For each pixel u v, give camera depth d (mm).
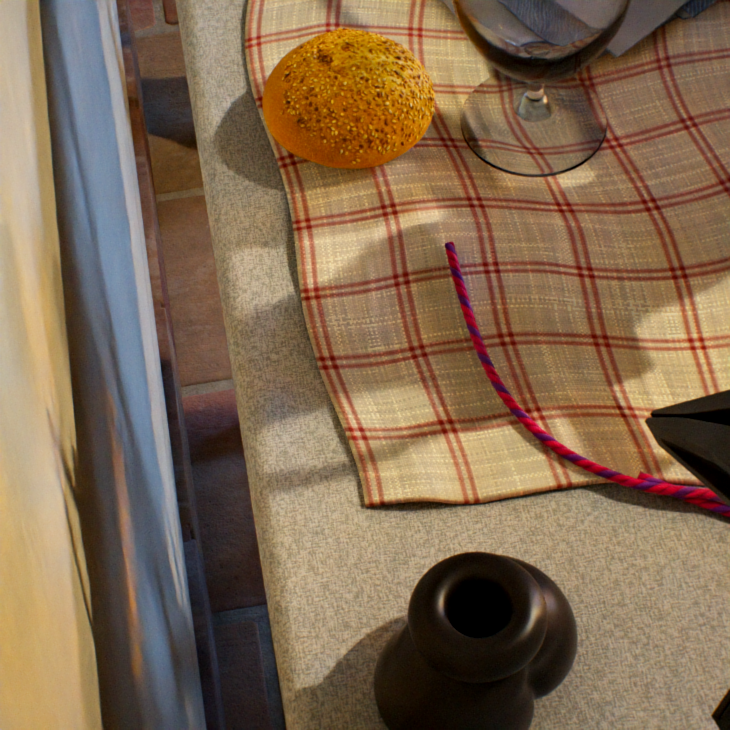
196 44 845
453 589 599
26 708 535
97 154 1262
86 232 1054
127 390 1186
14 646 532
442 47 830
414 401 715
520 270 750
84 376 897
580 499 687
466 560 603
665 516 680
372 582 672
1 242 654
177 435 1635
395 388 720
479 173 784
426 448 701
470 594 607
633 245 756
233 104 819
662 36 825
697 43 822
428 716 596
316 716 642
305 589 672
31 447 647
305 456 706
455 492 689
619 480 683
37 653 577
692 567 667
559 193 774
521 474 692
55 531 677
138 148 1842
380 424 710
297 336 740
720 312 733
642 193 770
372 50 780
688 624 653
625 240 757
